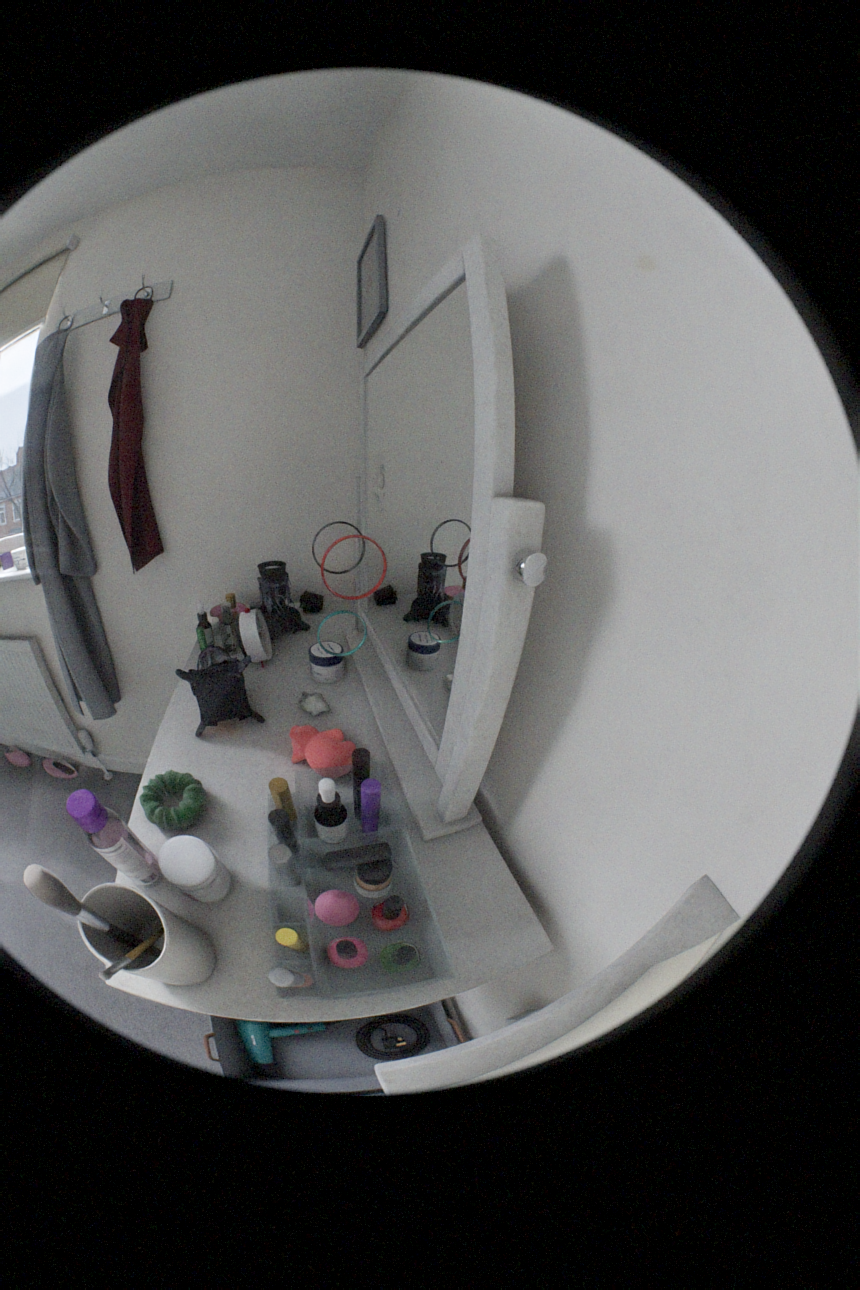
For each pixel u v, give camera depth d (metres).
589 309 0.131
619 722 0.159
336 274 0.645
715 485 0.088
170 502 0.775
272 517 0.852
